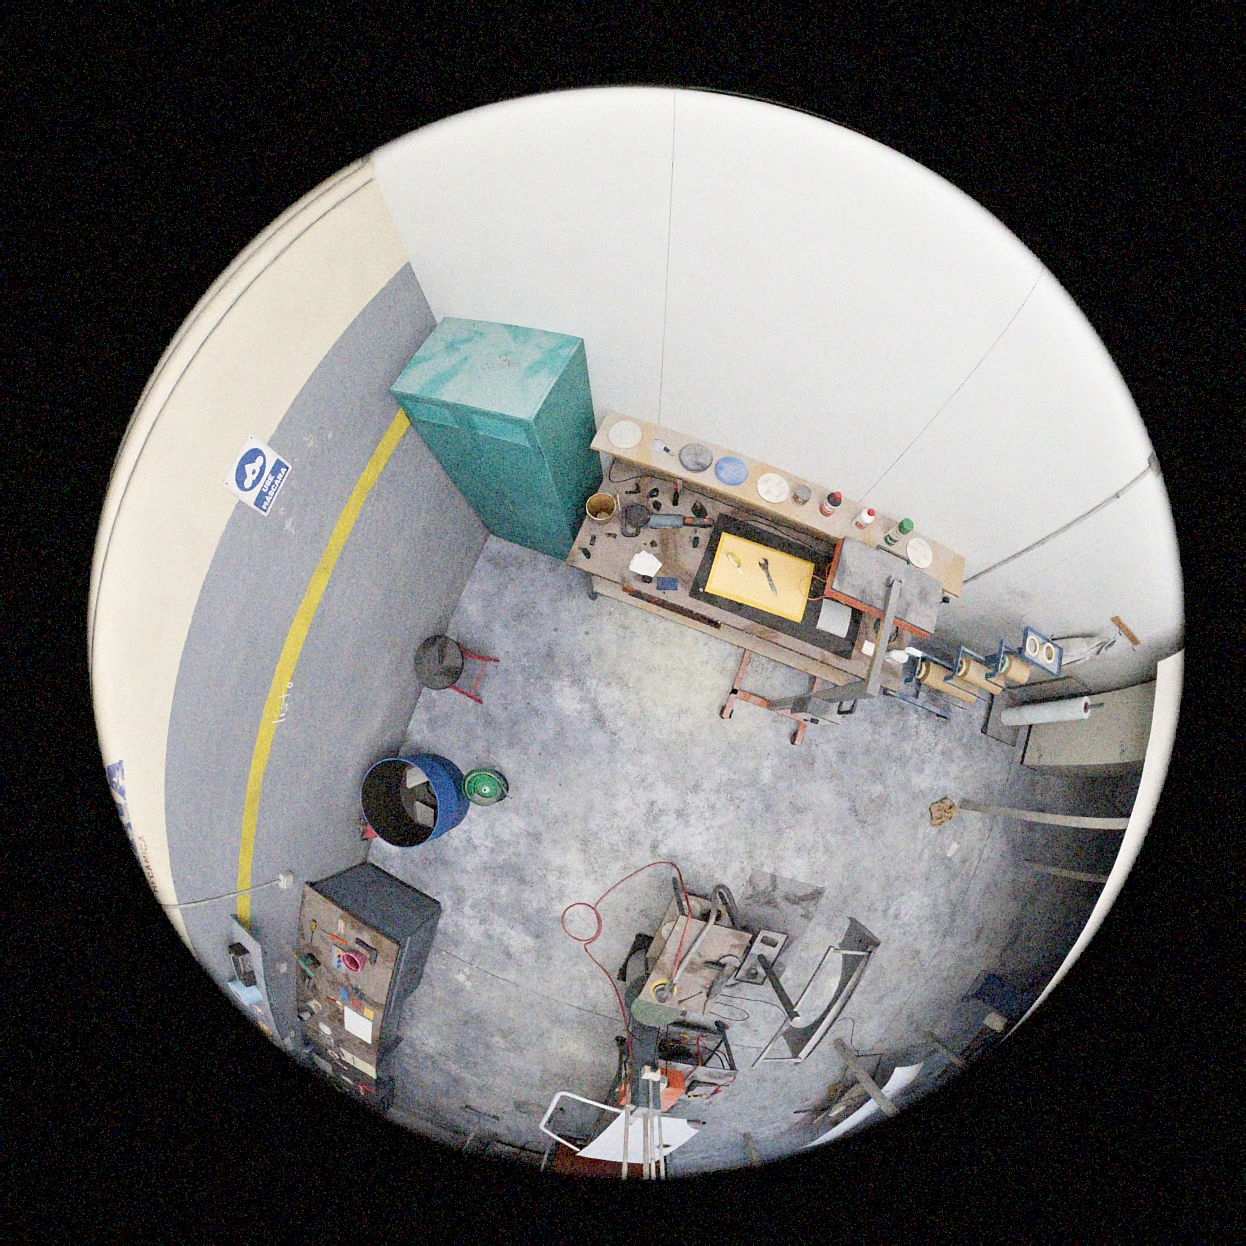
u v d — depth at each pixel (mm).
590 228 1156
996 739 3230
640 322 1563
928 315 996
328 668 2150
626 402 2116
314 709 2111
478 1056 2767
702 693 3333
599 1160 1815
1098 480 1058
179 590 1059
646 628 3415
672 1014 2259
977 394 1166
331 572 1947
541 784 3228
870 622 2517
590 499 2492
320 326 1215
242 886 1588
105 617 638
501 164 879
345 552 2001
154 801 954
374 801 2803
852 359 1338
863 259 927
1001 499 1558
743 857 3125
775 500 2129
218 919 1299
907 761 3223
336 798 2515
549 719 3308
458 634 3416
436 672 2746
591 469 2662
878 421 1563
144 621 893
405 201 1040
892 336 1155
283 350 1109
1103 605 1640
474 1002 2893
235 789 1554
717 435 2113
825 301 1153
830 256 974
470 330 1771
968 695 2776
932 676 2797
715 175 823
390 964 2148
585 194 1005
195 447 919
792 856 3119
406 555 2549
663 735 3285
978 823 3107
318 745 2216
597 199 1020
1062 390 873
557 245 1263
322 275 1049
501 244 1294
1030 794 3126
